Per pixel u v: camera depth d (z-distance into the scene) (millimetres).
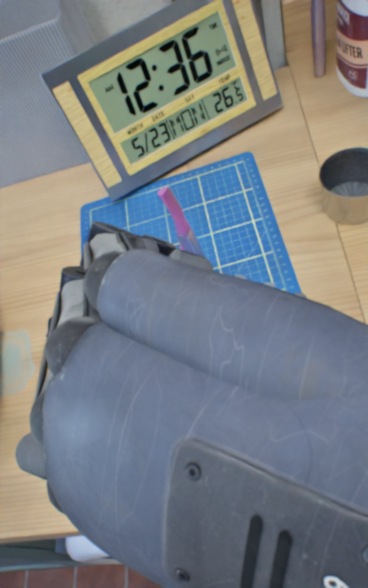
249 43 543
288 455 73
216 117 572
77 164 651
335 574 68
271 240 495
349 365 74
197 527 81
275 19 639
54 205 626
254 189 539
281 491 72
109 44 498
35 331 520
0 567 1143
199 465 79
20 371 496
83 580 1230
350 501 68
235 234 512
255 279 474
